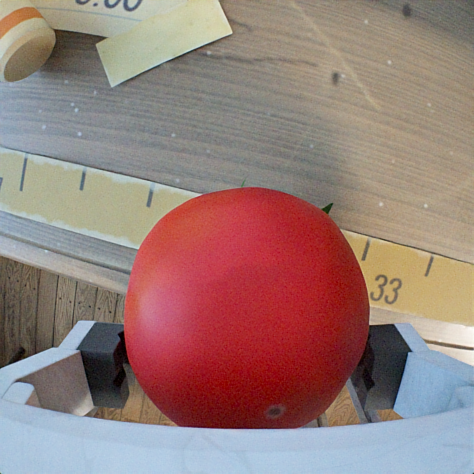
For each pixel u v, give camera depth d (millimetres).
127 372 98
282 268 72
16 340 1173
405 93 121
